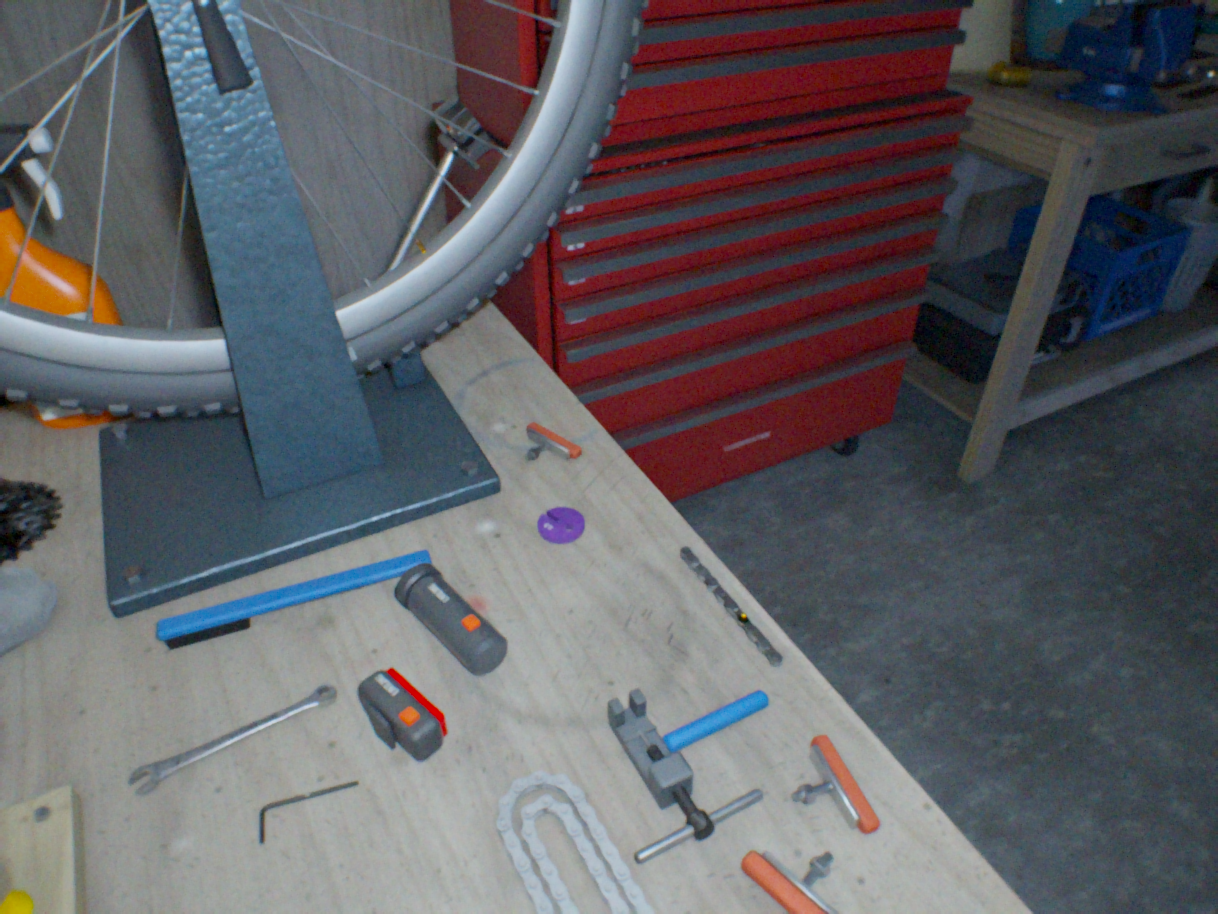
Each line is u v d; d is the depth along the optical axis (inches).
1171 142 66.77
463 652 20.92
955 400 81.29
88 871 17.46
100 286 28.62
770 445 73.54
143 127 54.78
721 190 56.04
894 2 54.69
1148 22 58.05
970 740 59.42
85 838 18.04
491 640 20.88
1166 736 59.30
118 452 28.05
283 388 24.27
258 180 20.82
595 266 53.06
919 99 61.36
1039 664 64.63
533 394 31.86
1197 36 78.20
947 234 99.12
